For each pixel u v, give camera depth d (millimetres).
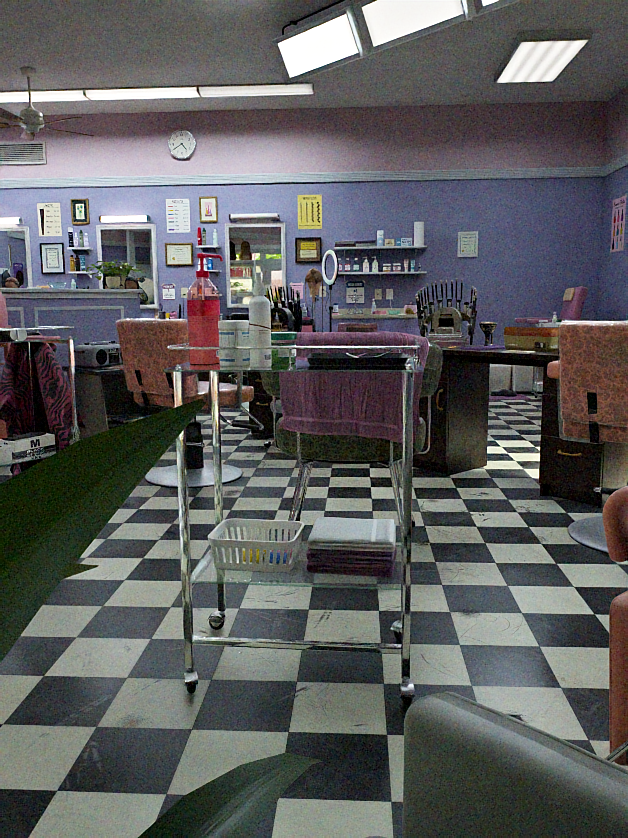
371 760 1633
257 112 8634
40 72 7187
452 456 4306
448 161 8592
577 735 1720
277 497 3855
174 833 310
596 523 3258
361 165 8658
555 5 5671
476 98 8244
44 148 8820
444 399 4227
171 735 1734
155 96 7802
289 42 5875
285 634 2258
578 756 652
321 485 4101
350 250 8822
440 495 3866
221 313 9037
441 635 2242
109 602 2513
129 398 5847
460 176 8587
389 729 1751
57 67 7041
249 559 1965
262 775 367
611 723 1437
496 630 2273
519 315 8823
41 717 1815
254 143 8692
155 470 4420
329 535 1939
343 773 1589
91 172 8861
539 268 8722
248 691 1928
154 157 8788
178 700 1887
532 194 8593
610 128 8309
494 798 678
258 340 1791
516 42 6326
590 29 6161
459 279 8799
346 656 2114
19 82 7503
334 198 8737
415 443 2867
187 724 1779
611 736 1440
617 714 1421
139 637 2247
